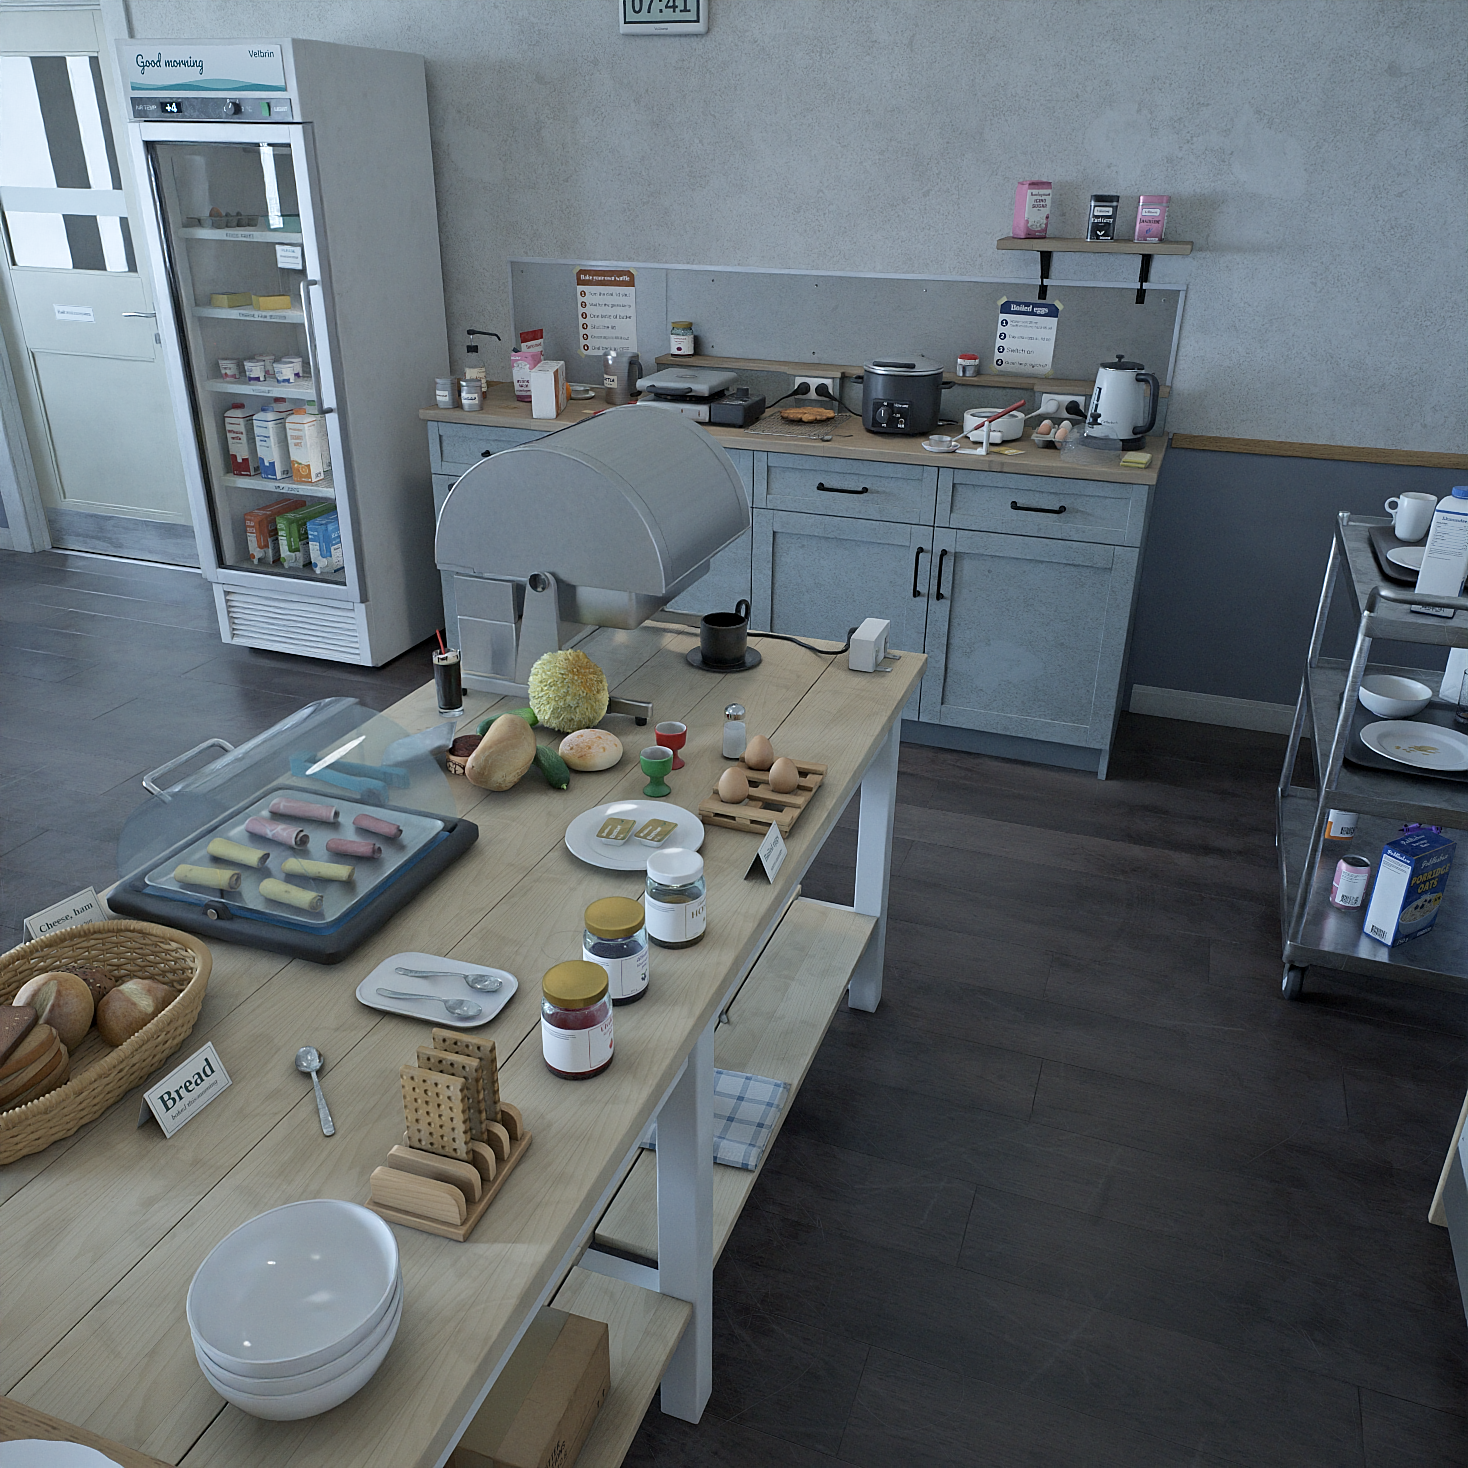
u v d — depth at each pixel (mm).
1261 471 3686
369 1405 955
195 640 4592
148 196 3821
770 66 3724
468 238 4265
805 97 3723
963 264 3749
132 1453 854
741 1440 1774
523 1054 1323
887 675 2290
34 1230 1106
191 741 3818
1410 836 2617
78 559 5460
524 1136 1197
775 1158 2265
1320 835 2492
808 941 2464
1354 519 2947
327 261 3759
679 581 2067
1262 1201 2189
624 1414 1544
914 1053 2532
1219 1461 1757
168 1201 1137
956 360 3859
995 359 3817
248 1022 1367
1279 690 3912
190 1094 1235
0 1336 1009
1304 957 2598
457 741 1920
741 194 3894
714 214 3947
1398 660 3758
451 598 4174
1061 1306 1985
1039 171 3583
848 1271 2040
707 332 4097
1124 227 3564
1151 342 3650
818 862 3207
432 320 4280
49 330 5136
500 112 4059
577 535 2005
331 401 3879
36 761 3685
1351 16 3206
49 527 5562
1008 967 2803
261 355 3912
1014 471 3358
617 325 4194
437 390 3925
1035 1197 2189
